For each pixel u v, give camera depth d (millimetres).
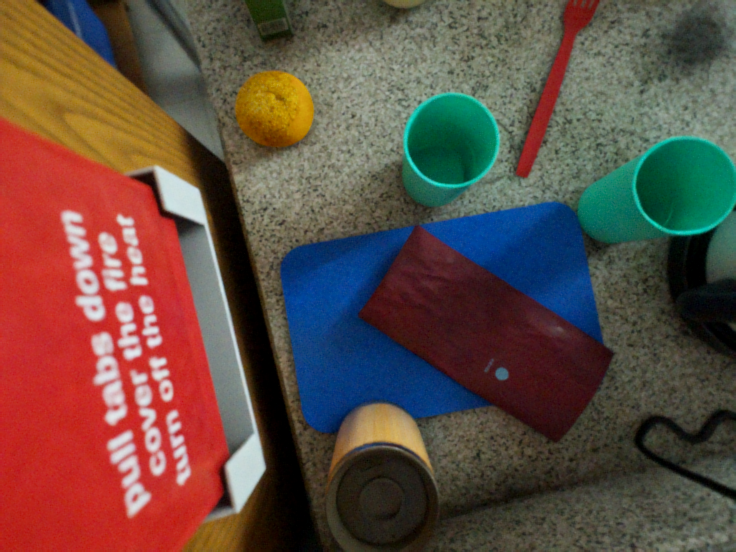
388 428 342
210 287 280
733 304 301
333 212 432
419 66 436
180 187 256
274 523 410
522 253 424
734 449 420
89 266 166
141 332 188
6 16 229
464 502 421
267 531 388
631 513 363
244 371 427
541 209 425
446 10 437
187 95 1366
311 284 426
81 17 1176
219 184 502
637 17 435
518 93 434
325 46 437
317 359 423
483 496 421
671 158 364
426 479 310
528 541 357
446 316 408
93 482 142
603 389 423
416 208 431
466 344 418
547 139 432
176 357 213
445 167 429
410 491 317
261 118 401
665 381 423
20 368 126
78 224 166
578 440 422
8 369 122
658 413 422
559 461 421
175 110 1364
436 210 431
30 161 151
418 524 320
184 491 192
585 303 422
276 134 408
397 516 315
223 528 310
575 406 388
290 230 432
